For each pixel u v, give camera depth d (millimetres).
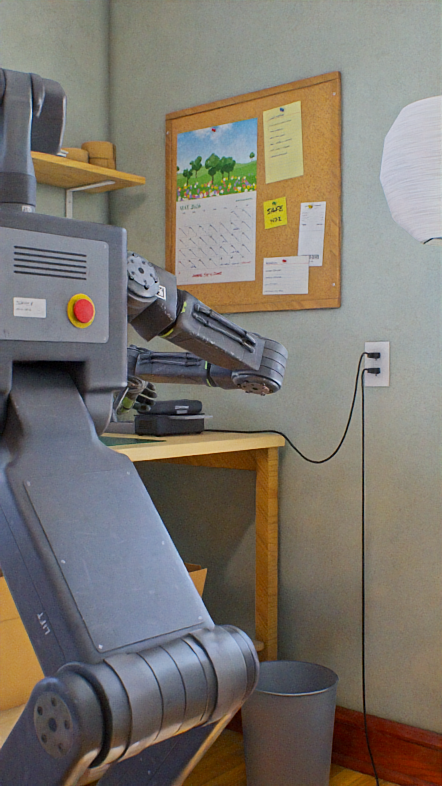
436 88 2159
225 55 2579
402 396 2227
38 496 1083
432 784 2161
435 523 2174
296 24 2419
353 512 2321
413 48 2197
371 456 2286
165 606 1094
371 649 2291
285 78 2444
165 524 2750
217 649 1081
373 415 2281
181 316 1435
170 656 1039
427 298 2181
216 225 2591
